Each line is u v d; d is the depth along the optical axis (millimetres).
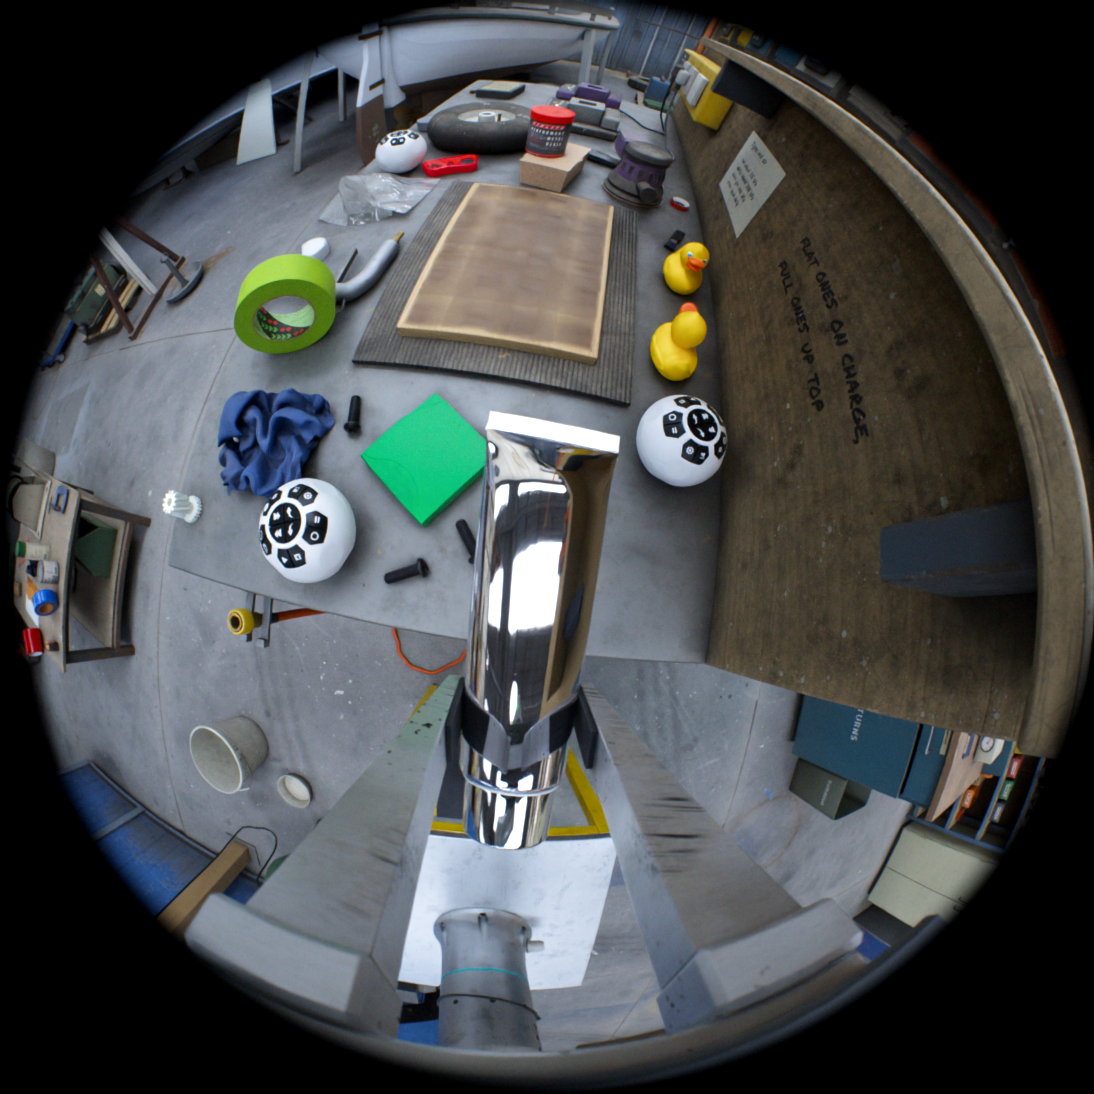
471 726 101
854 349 217
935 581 93
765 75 79
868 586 202
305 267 268
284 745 1041
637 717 1283
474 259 390
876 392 198
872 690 177
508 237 403
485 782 93
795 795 1359
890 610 178
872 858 1428
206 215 1166
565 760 105
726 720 1340
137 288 990
